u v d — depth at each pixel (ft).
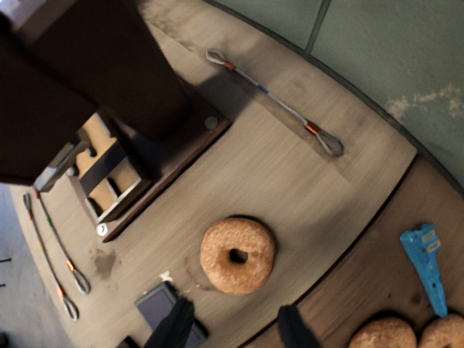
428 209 0.571
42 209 0.876
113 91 0.429
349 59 0.665
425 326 0.449
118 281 0.712
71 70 0.316
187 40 0.986
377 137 0.685
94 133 0.794
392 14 0.414
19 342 3.369
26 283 3.825
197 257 0.691
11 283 3.904
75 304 0.710
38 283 3.769
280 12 0.752
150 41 0.408
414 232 0.526
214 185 0.754
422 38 0.388
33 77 0.268
